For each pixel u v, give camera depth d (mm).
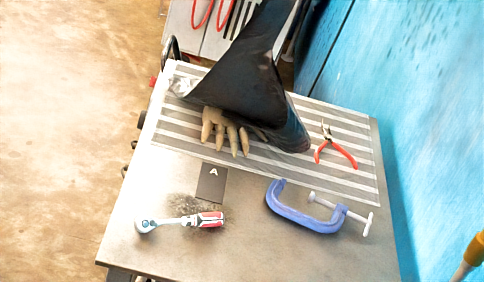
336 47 2396
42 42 2851
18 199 2109
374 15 1970
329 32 2614
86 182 2254
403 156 1387
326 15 2790
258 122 1364
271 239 1104
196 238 1058
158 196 1110
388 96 1608
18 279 1873
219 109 1319
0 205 2069
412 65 1494
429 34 1439
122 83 2774
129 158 2412
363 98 1832
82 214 2134
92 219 2129
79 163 2318
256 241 1091
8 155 2252
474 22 1213
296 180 1247
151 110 1296
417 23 1543
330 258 1107
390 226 1218
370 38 1941
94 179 2276
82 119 2514
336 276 1078
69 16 3083
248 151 1277
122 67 2869
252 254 1065
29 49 2782
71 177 2253
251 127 1323
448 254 1057
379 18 1902
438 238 1110
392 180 1413
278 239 1109
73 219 2106
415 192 1266
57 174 2245
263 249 1080
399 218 1311
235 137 1259
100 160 2360
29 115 2447
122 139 2486
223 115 1283
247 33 1225
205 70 1468
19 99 2504
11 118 2406
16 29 2874
